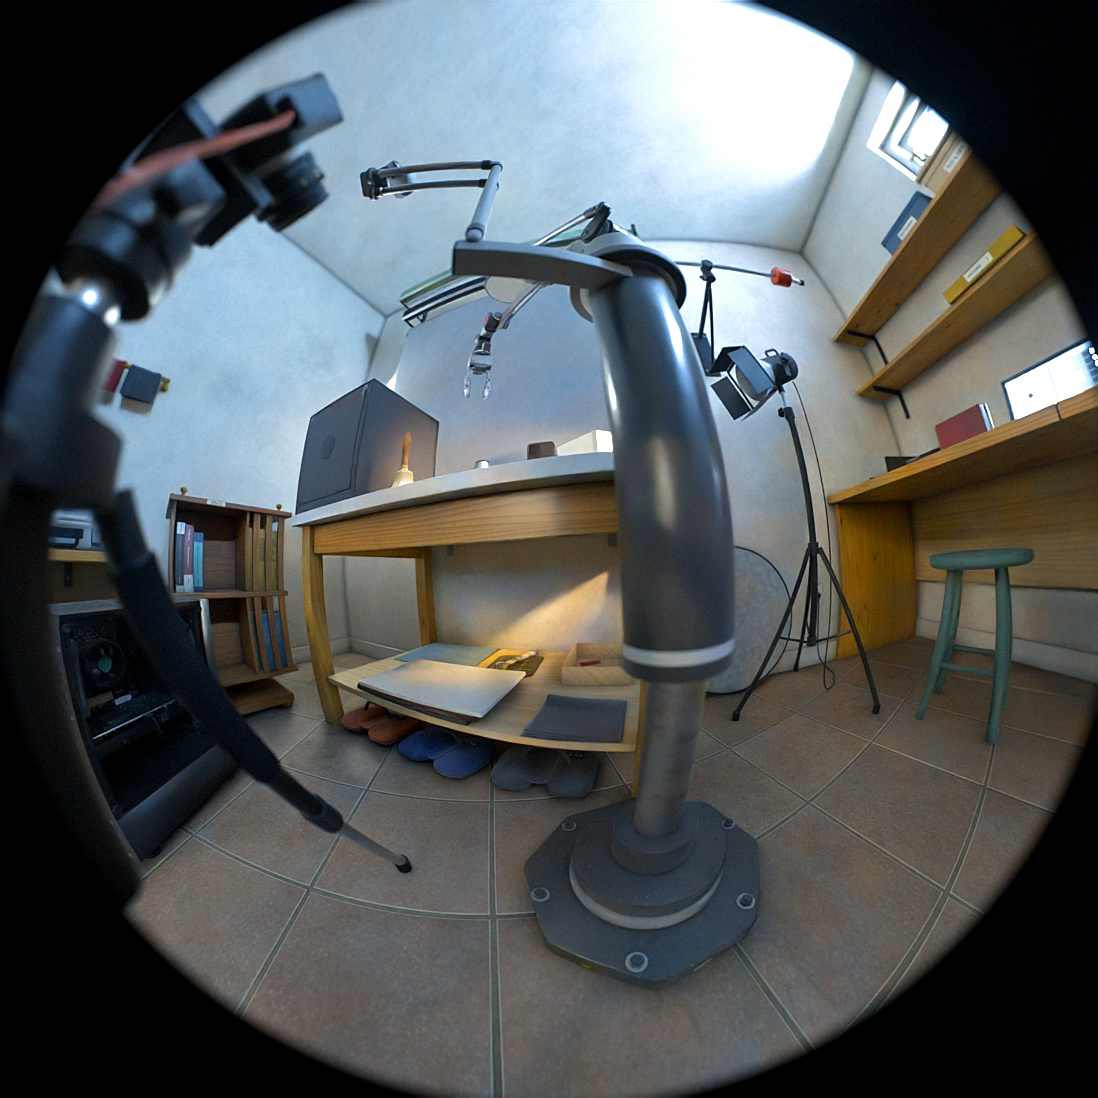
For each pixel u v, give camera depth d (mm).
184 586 378
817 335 933
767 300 1019
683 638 225
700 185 704
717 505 234
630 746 469
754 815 309
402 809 397
